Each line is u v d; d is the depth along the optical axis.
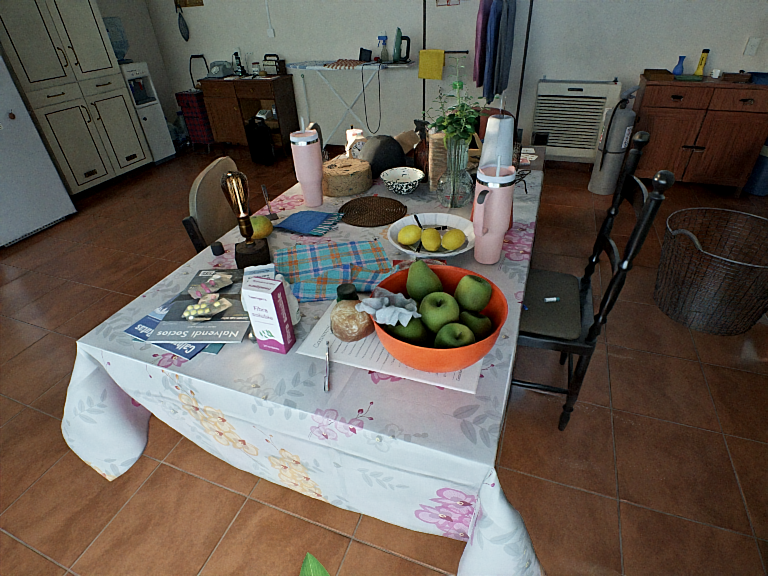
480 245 1.024
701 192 3.185
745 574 1.096
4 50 2.848
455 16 3.337
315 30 3.782
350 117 4.141
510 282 0.979
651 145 3.080
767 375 1.665
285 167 4.057
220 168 1.533
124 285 2.431
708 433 1.462
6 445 1.539
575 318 1.323
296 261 1.096
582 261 2.435
